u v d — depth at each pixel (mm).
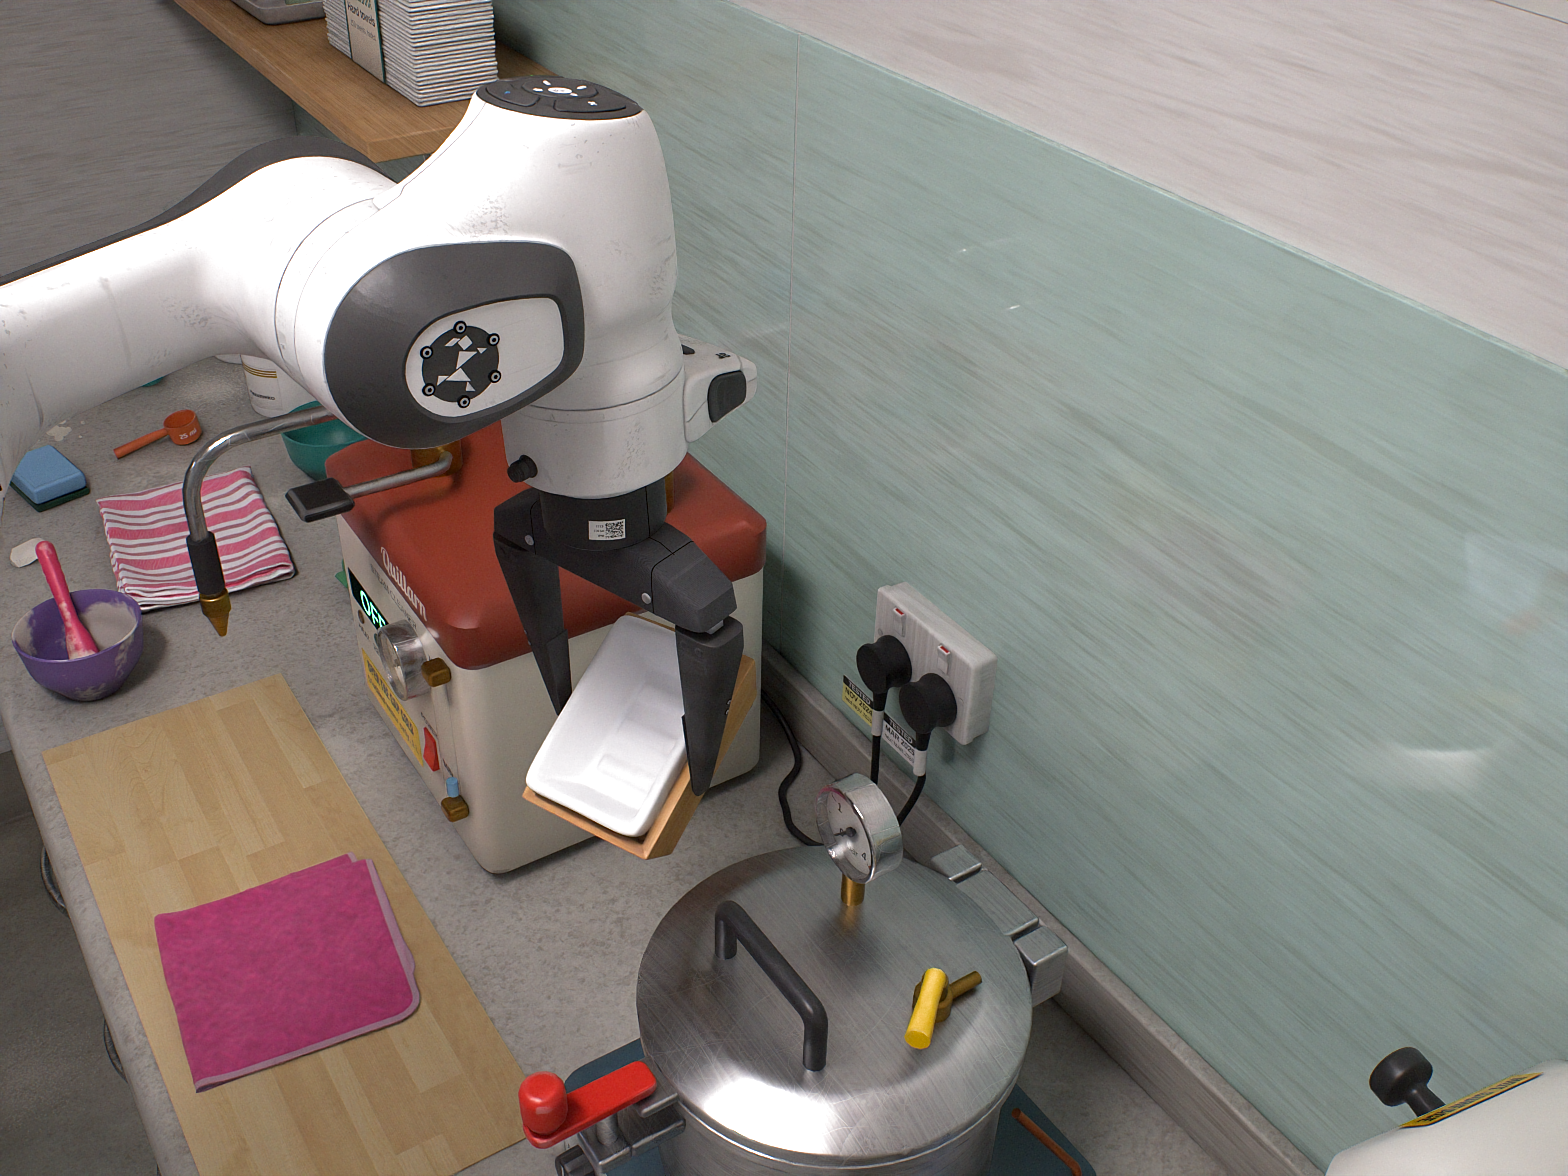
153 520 1593
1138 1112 1035
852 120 1022
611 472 686
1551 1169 619
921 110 957
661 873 1210
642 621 859
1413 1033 833
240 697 1372
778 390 1218
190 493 1086
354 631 1462
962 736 1095
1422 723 764
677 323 1333
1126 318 858
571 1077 966
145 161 2080
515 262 596
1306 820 856
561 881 1200
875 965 849
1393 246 701
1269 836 886
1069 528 958
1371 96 686
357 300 571
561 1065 1055
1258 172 755
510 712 1103
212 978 1096
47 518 1612
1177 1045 1009
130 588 1454
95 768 1288
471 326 587
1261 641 844
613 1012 1095
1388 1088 703
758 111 1118
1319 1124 924
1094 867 1046
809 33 1044
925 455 1070
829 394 1154
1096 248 861
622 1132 808
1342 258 728
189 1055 1039
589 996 1106
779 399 1221
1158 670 927
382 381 582
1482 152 648
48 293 598
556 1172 985
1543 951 740
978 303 968
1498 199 648
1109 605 948
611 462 683
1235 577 847
